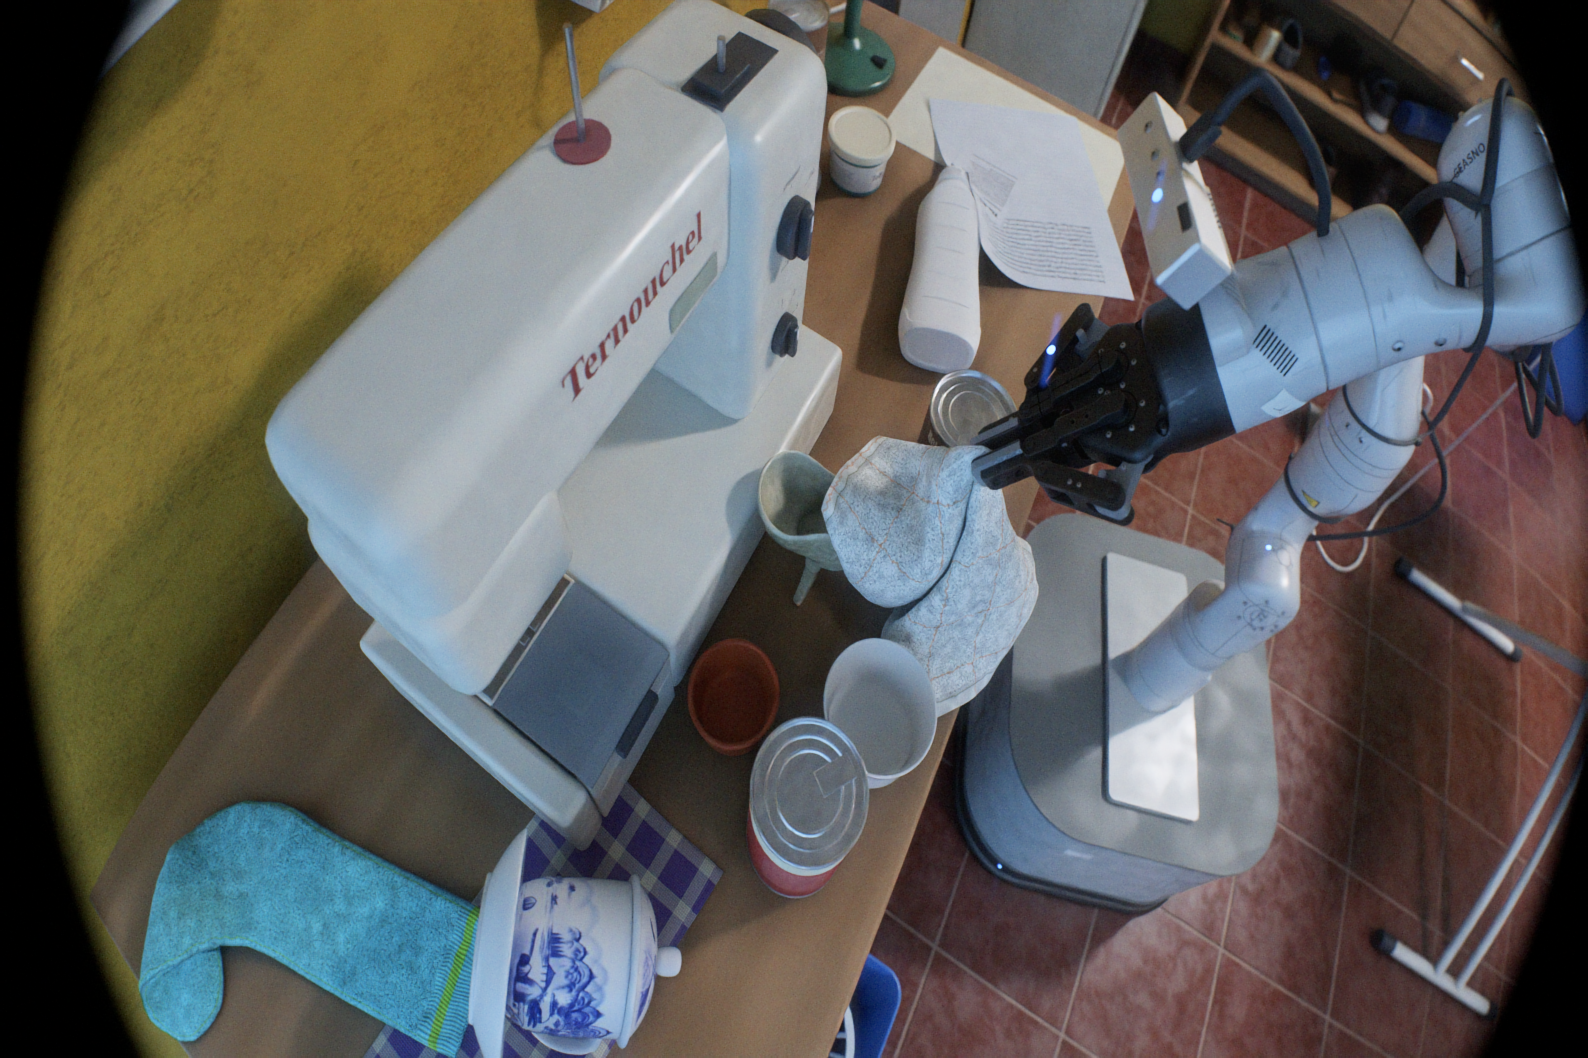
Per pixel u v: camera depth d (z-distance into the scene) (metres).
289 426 0.281
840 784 0.428
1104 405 0.410
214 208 0.415
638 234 0.353
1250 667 1.142
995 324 0.757
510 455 0.314
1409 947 1.250
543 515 0.356
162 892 0.416
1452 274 0.511
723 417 0.572
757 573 0.600
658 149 0.375
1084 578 1.179
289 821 0.461
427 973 0.439
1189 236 0.287
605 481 0.534
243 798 0.474
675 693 0.549
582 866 0.486
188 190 0.393
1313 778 1.389
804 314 0.732
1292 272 0.342
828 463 0.656
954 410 0.564
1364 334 0.326
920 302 0.698
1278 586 0.804
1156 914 1.246
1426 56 1.697
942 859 1.253
